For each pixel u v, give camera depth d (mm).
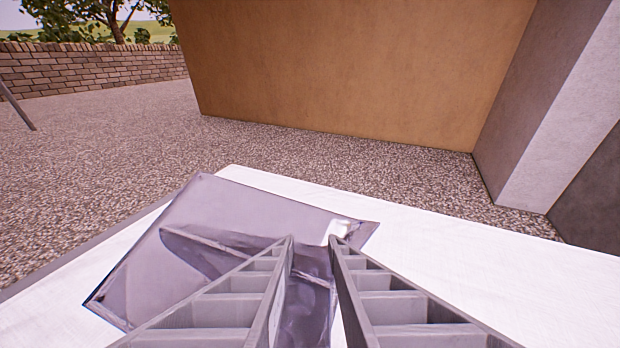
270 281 75
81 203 1816
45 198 1883
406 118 2701
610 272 278
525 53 1803
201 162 2459
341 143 2912
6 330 227
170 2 3323
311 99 3121
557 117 1333
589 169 1341
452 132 2561
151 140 3081
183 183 2074
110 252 313
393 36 2346
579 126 1311
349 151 2682
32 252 1376
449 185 1997
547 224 1547
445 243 322
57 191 1976
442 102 2454
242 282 81
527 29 1867
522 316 234
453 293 256
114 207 1765
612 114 1229
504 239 327
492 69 2138
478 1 1953
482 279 271
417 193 1893
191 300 64
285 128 3490
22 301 253
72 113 4482
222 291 77
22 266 1287
